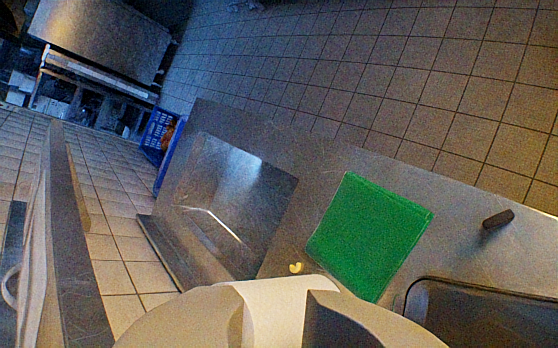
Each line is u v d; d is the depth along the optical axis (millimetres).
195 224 910
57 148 519
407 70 1422
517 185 989
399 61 1465
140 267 767
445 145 1217
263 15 2482
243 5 2792
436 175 420
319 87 1817
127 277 696
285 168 642
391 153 1389
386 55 1528
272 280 415
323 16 1946
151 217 1052
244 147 761
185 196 1007
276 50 2221
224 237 907
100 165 1482
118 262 740
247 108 2297
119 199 1162
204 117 950
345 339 72
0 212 669
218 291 95
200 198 1055
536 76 1003
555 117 934
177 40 3866
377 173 489
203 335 56
